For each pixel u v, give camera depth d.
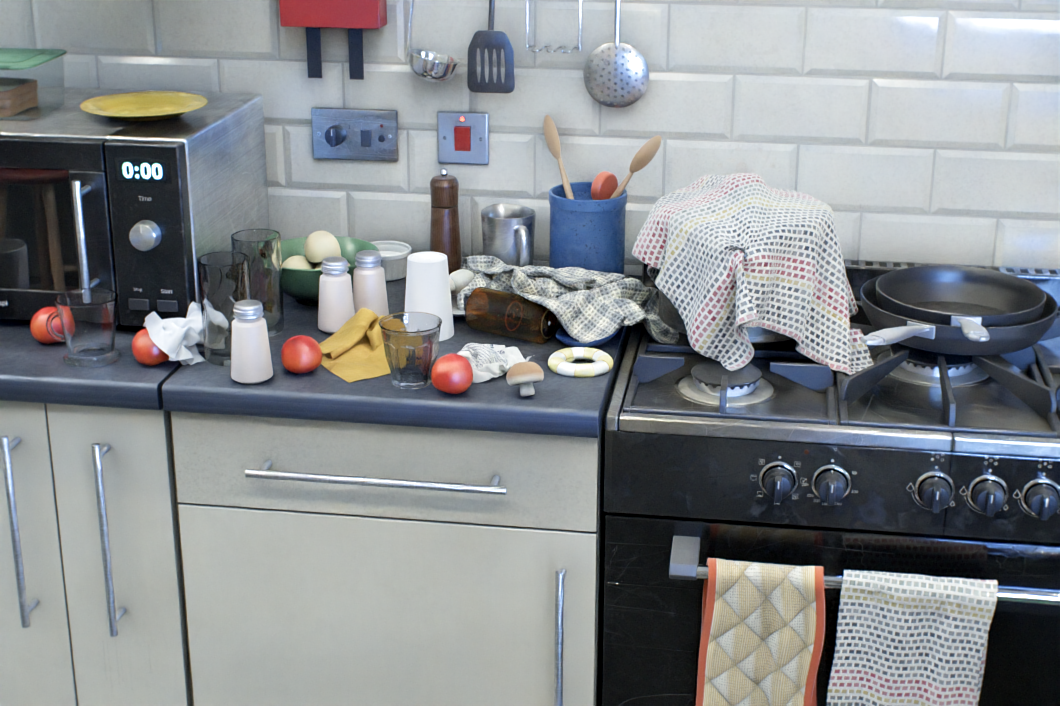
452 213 2.604
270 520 2.243
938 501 2.034
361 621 2.274
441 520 2.202
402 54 2.602
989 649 2.659
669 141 2.583
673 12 2.513
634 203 2.627
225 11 2.621
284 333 2.379
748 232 2.200
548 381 2.195
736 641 2.103
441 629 2.259
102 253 2.332
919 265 2.560
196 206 2.342
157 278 2.332
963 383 2.244
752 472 2.102
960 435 2.047
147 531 2.279
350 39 2.577
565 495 2.160
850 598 2.063
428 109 2.623
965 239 2.559
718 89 2.540
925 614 2.057
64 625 2.354
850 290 2.416
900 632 2.063
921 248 2.575
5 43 2.697
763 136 2.555
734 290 2.205
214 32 2.635
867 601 2.062
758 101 2.537
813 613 2.076
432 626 2.259
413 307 2.334
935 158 2.528
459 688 2.286
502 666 2.263
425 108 2.623
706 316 2.210
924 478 2.064
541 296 2.383
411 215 2.688
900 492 2.080
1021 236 2.544
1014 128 2.491
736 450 2.096
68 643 2.363
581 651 2.236
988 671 2.219
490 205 2.618
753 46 2.510
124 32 2.659
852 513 2.100
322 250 2.477
